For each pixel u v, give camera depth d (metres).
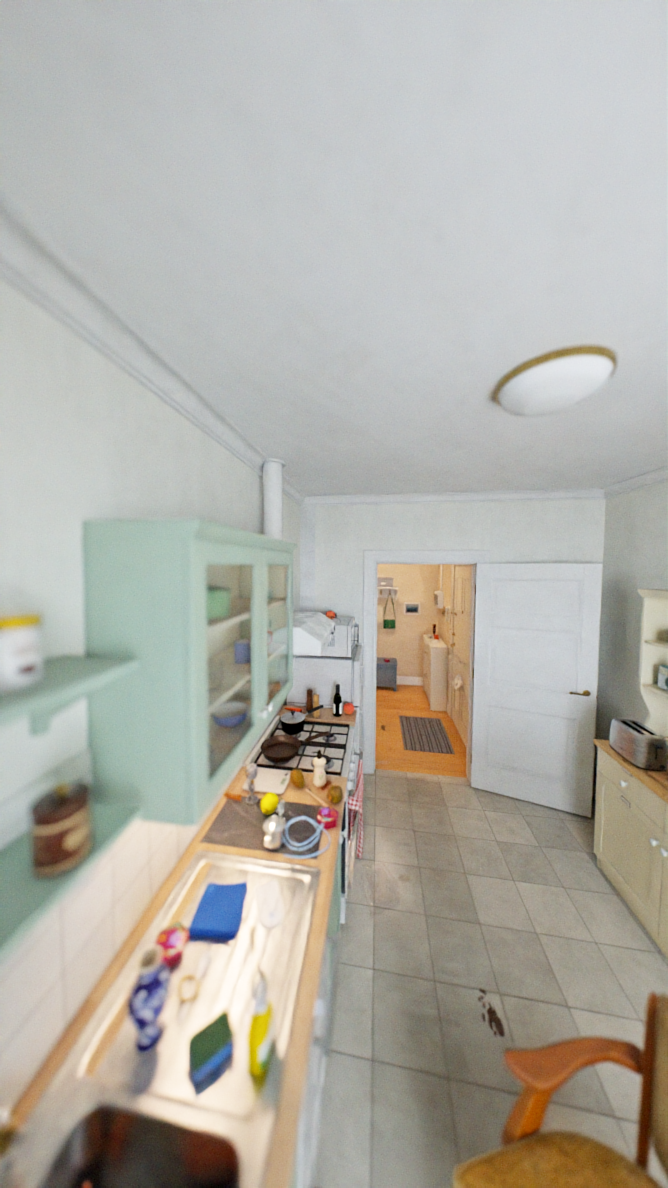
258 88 0.437
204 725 0.846
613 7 0.372
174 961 0.907
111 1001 0.834
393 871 2.128
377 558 3.031
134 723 0.823
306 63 0.415
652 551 2.261
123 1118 0.669
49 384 0.739
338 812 1.433
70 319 0.773
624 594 2.512
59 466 0.764
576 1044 0.890
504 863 2.190
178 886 1.132
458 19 0.381
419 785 2.962
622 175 0.532
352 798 1.798
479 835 2.416
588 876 2.101
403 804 2.725
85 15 0.379
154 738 0.817
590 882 2.061
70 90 0.440
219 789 0.932
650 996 0.860
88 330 0.814
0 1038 0.649
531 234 0.627
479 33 0.391
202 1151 0.642
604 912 1.883
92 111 0.460
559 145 0.494
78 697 0.680
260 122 0.470
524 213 0.590
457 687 3.683
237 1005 0.832
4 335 0.649
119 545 0.808
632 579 2.435
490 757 2.872
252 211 0.589
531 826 2.502
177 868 1.202
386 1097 1.224
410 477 2.358
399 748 3.560
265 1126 0.649
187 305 0.803
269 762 1.918
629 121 0.467
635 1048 0.889
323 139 0.489
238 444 1.664
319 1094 1.082
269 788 1.610
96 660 0.734
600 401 1.259
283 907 1.071
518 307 0.804
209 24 0.385
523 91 0.438
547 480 2.419
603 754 2.097
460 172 0.529
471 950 1.693
